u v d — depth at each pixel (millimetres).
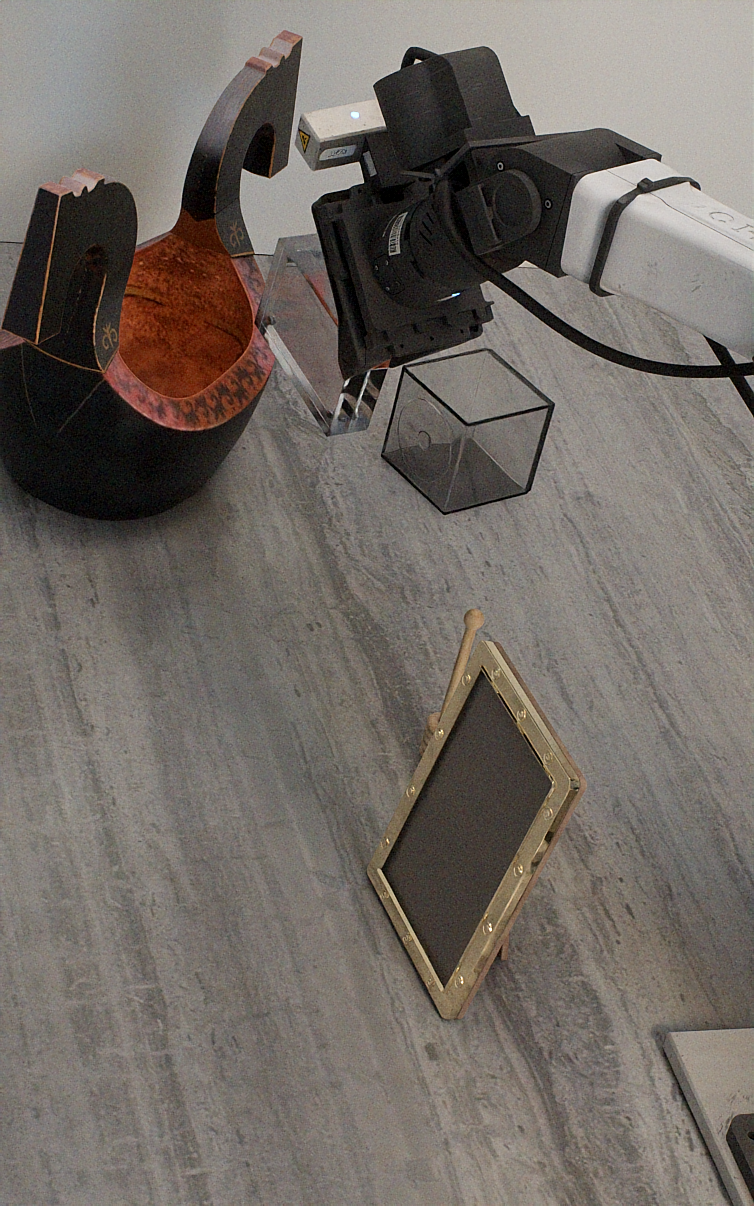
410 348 1555
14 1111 1346
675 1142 1421
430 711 1677
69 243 1589
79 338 1667
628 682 1745
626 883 1583
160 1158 1340
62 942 1448
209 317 1852
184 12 1958
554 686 1725
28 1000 1409
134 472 1721
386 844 1523
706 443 2008
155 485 1742
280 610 1731
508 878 1415
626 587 1833
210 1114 1371
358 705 1667
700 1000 1514
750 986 1532
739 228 1338
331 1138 1374
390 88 1460
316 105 2033
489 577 1809
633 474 1952
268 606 1732
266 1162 1352
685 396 2058
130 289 1858
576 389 2033
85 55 1958
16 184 2009
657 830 1628
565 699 1716
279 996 1449
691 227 1338
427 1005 1467
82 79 1970
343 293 1561
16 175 2004
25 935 1447
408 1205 1349
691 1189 1397
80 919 1465
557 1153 1398
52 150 1999
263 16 1976
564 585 1819
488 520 1864
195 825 1547
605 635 1782
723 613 1831
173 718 1621
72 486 1732
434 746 1489
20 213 2025
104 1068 1381
